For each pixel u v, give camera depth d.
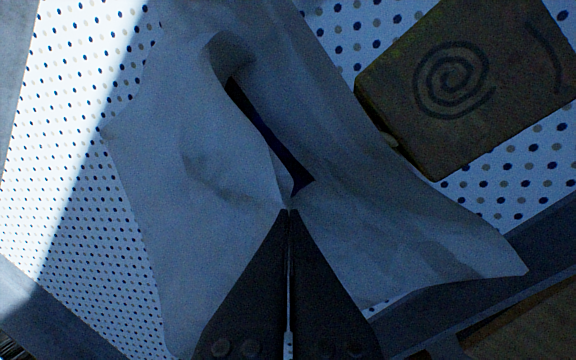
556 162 0.166
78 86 0.238
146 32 0.205
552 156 0.165
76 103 0.245
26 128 0.273
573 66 0.091
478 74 0.099
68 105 0.249
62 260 0.336
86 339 0.394
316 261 0.084
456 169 0.112
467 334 0.296
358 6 0.164
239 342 0.052
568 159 0.163
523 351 0.267
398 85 0.107
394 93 0.108
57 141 0.268
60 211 0.304
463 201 0.188
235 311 0.061
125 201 0.272
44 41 0.231
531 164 0.169
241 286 0.071
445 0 0.094
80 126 0.254
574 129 0.158
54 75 0.241
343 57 0.176
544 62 0.093
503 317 0.271
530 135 0.164
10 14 0.212
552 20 0.089
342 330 0.055
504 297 0.163
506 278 0.171
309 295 0.067
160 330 0.334
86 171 0.272
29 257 0.353
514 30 0.092
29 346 0.360
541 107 0.098
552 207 0.176
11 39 0.225
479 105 0.102
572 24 0.142
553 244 0.162
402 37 0.102
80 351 0.390
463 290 0.191
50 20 0.223
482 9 0.092
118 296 0.332
